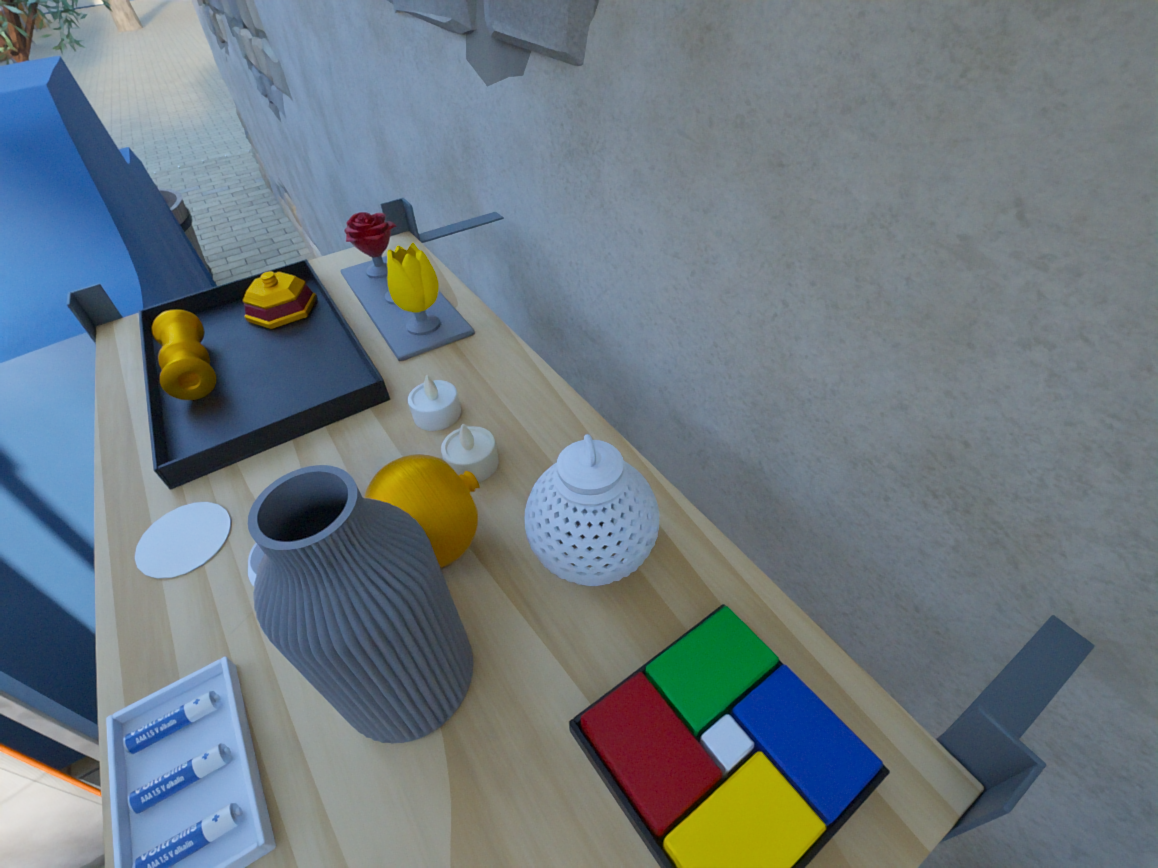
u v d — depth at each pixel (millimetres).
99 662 302
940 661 426
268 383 475
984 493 337
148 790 243
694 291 487
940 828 234
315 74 1337
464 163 813
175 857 226
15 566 985
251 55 2174
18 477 915
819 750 239
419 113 882
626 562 293
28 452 902
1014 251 269
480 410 444
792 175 356
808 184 349
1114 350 250
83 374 886
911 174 294
